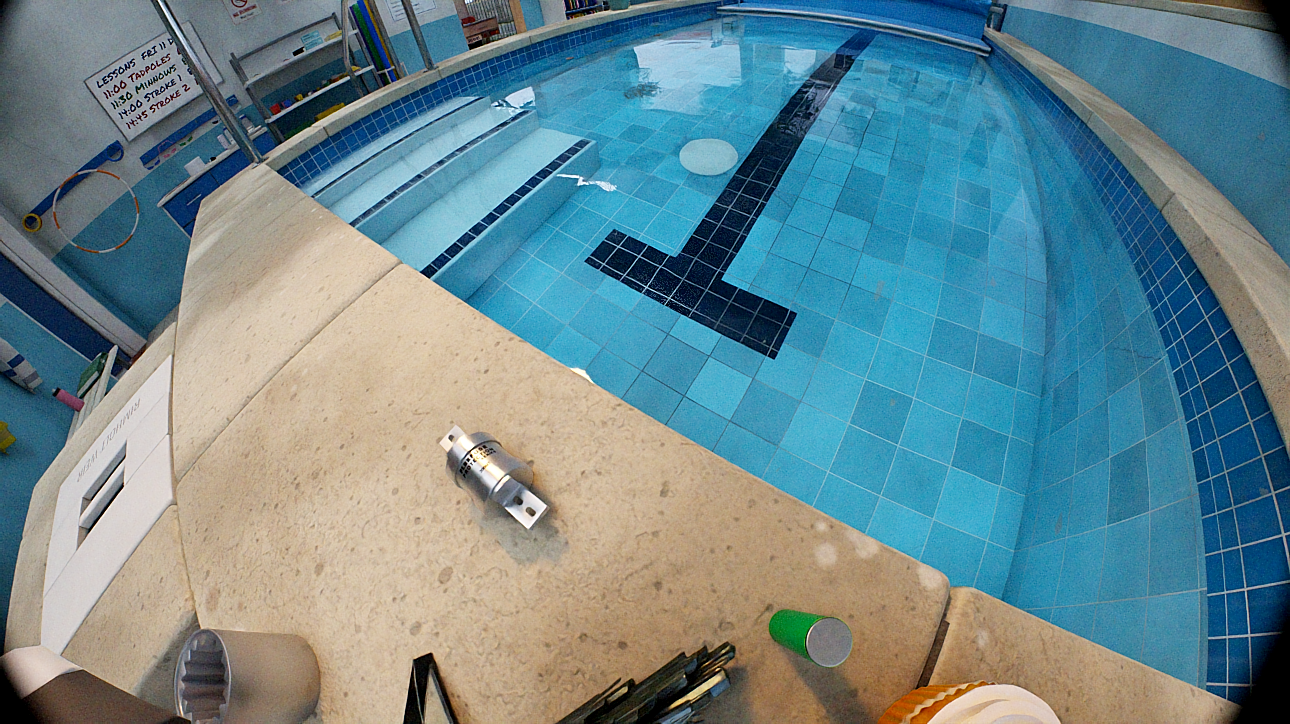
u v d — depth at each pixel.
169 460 0.188
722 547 0.137
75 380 0.988
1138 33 0.482
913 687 0.089
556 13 4.065
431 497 0.163
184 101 1.663
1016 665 0.080
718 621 0.119
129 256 1.706
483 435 0.158
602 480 0.162
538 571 0.138
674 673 0.094
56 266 1.125
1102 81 0.710
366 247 0.330
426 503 0.161
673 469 0.162
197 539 0.145
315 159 1.048
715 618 0.120
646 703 0.082
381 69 2.887
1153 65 0.443
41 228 1.003
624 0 1.907
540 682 0.109
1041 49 1.256
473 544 0.147
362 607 0.128
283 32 2.071
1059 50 1.042
